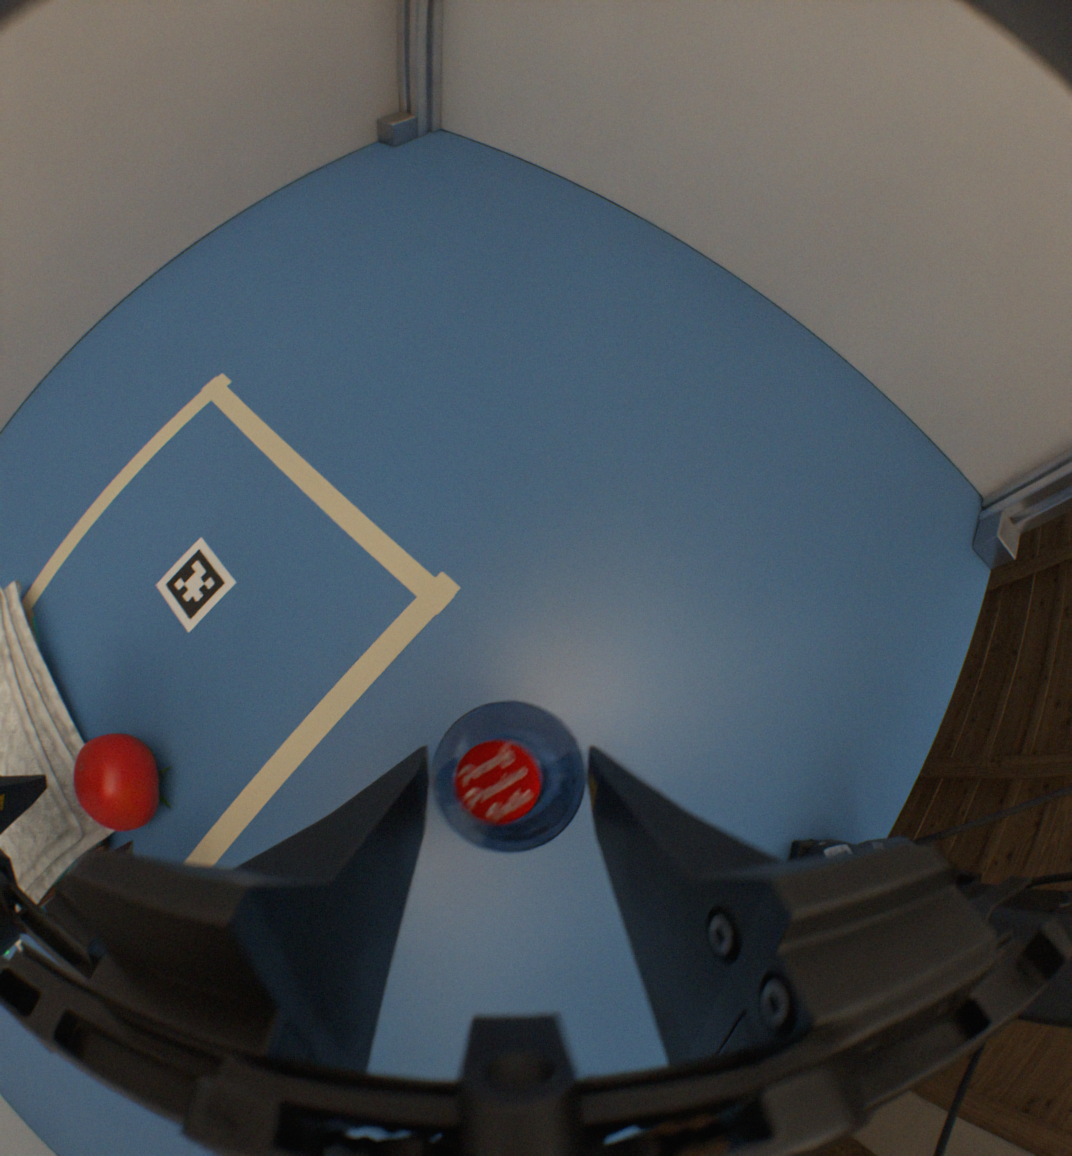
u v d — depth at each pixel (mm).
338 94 355
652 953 75
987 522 389
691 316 416
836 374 425
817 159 285
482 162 459
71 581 280
